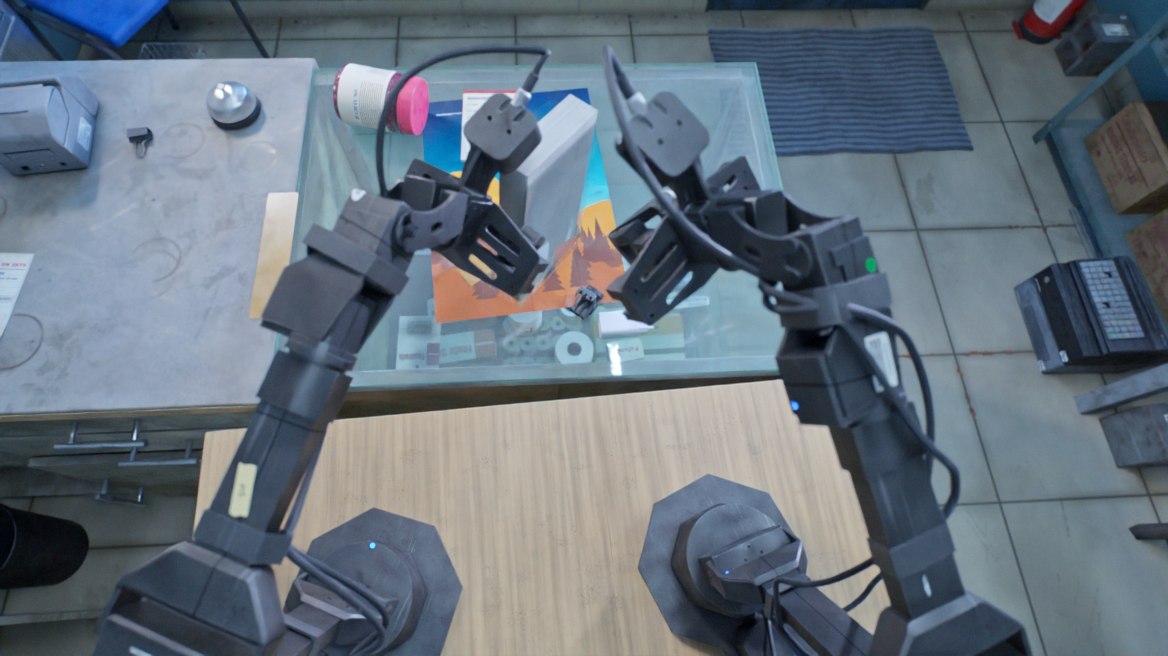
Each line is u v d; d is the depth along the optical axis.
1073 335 1.839
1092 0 2.510
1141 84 2.325
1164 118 1.992
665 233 0.452
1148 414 1.755
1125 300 1.829
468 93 1.104
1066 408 1.924
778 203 0.411
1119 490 1.832
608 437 0.884
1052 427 1.899
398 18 2.450
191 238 0.987
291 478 0.402
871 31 2.493
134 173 1.029
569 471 0.864
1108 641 1.676
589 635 0.787
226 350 0.918
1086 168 2.155
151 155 1.044
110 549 1.683
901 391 0.380
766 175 1.079
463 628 0.785
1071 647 1.667
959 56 2.470
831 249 0.367
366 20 2.441
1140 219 2.082
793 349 0.389
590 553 0.824
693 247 0.455
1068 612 1.700
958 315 2.034
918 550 0.389
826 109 2.339
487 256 0.529
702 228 0.430
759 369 0.969
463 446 0.873
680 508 0.841
